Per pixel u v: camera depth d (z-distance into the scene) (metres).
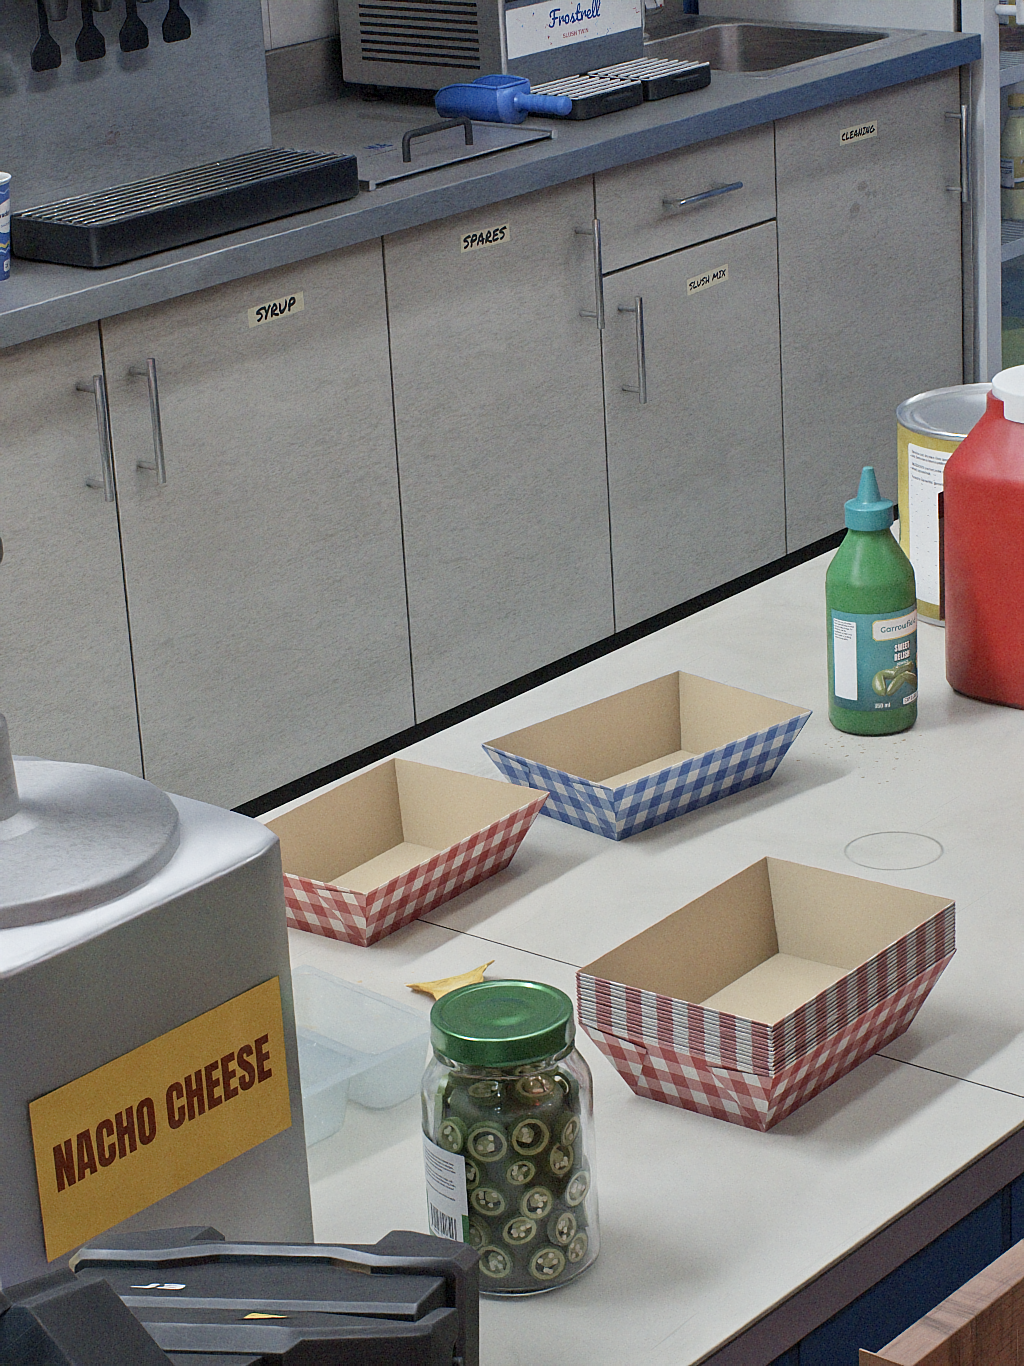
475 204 4.764
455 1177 1.590
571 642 5.192
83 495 4.329
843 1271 1.633
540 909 2.044
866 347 5.685
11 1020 1.359
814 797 2.192
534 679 5.234
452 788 2.140
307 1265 0.799
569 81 5.252
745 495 5.486
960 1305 1.442
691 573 5.407
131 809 1.472
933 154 5.740
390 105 5.354
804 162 5.447
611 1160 1.733
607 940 1.995
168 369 4.407
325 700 4.768
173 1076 1.436
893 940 1.853
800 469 5.596
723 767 2.174
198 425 4.469
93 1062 1.397
